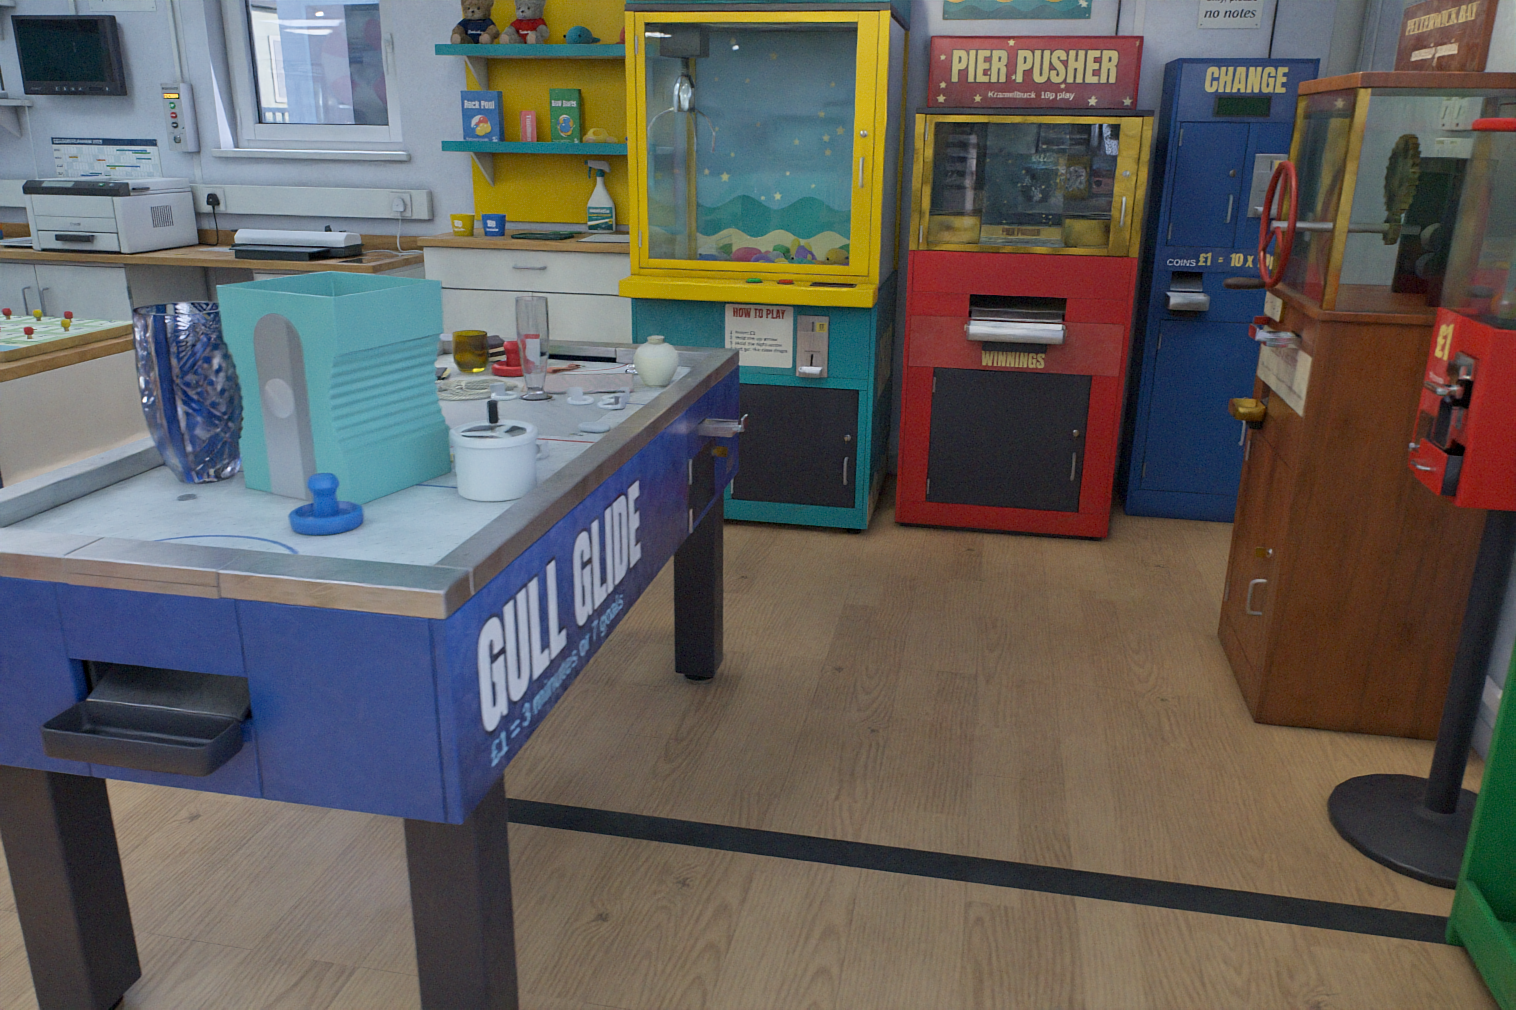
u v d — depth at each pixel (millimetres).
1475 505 1920
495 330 4190
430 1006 1545
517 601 1472
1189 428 3951
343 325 1565
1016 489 3803
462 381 2430
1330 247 2330
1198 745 2551
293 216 4702
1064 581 3474
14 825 1593
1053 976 1845
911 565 3584
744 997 1791
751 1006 1773
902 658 2951
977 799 2332
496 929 1536
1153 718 2666
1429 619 2503
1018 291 3611
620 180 4383
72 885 1615
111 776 1438
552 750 2492
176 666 1366
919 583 3443
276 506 1642
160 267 4587
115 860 1695
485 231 4217
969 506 3852
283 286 1735
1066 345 3632
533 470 1707
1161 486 4029
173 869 2077
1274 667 2603
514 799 2307
